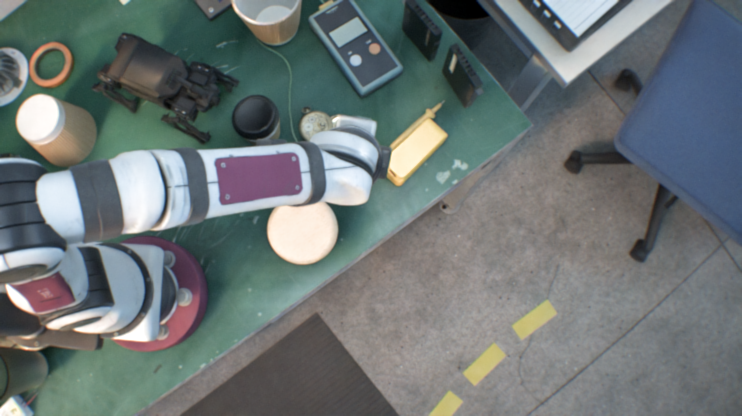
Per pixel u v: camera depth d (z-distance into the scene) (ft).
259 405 5.335
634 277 5.252
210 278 3.081
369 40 3.131
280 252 2.883
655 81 4.076
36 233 1.150
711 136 3.940
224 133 3.212
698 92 4.019
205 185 1.388
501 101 3.116
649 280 5.232
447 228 5.492
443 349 5.302
